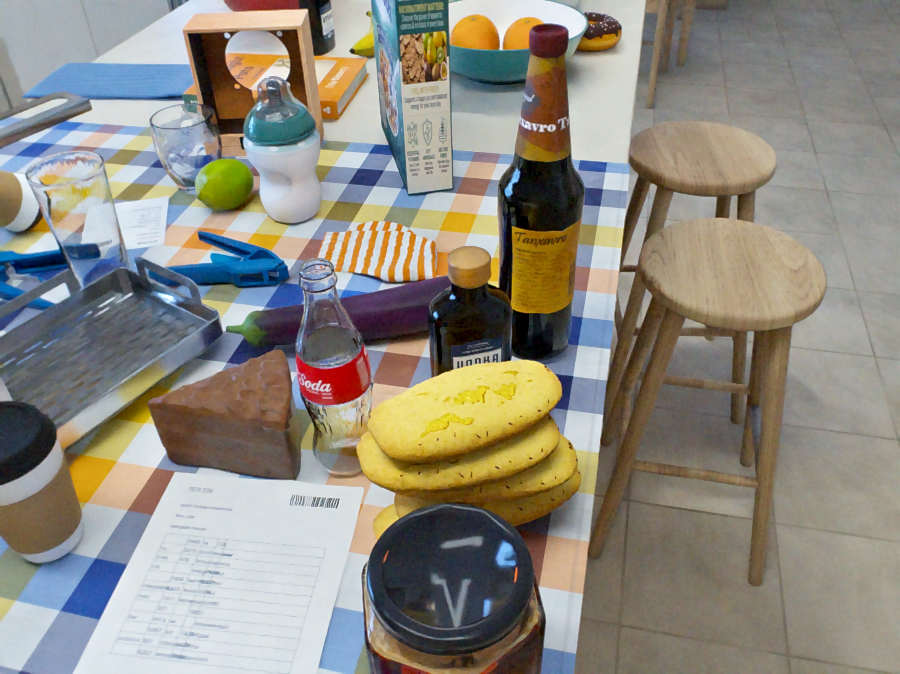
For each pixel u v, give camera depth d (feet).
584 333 2.341
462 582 1.258
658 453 5.946
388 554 1.303
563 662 1.544
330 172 3.188
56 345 2.246
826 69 11.878
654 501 5.594
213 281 2.574
